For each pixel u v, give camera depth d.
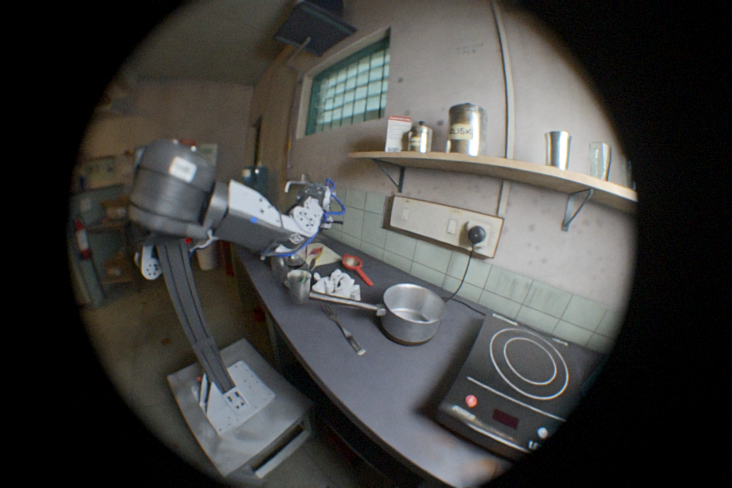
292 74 1.400
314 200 0.414
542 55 0.240
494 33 0.322
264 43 1.421
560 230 0.342
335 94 1.131
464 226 0.540
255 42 1.368
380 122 0.782
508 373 0.212
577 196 0.290
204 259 1.917
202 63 1.490
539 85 0.294
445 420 0.176
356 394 0.257
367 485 0.344
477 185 0.530
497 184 0.479
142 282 1.319
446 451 0.139
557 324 0.328
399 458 0.150
